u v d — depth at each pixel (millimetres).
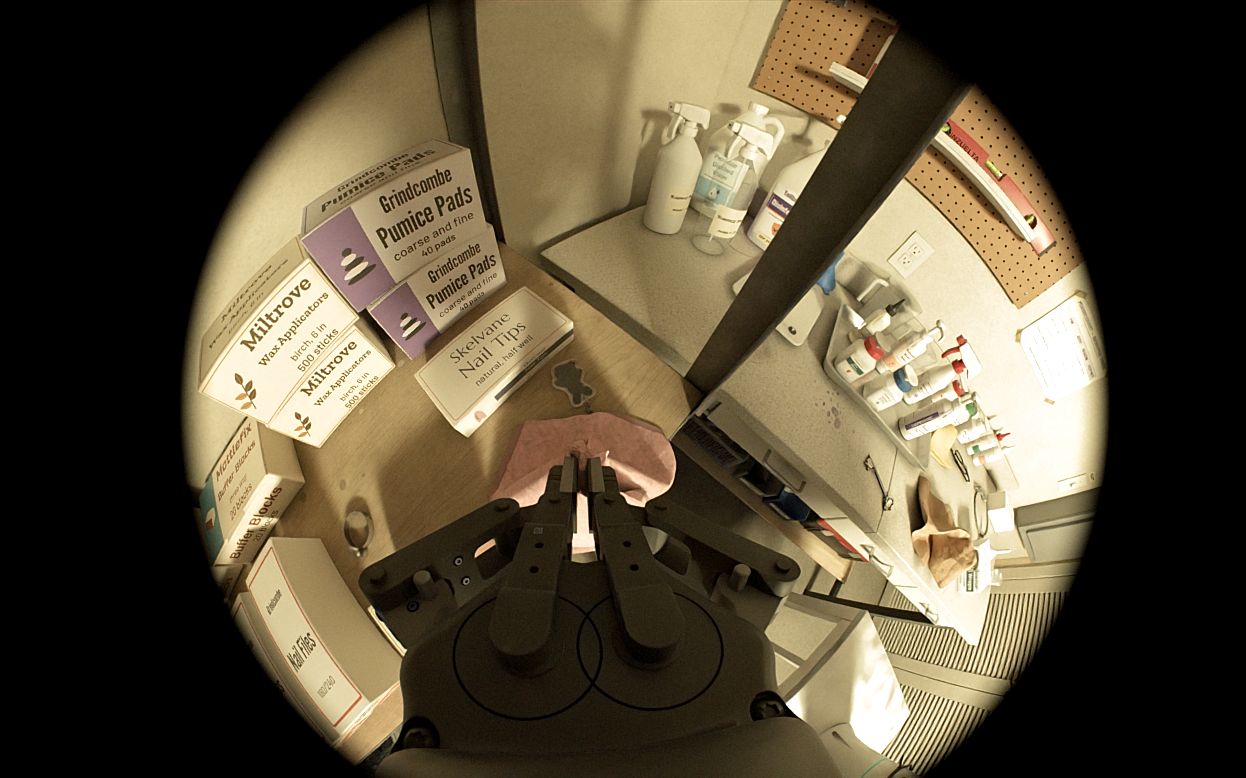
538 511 86
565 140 324
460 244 233
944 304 429
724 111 454
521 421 275
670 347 406
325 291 137
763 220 520
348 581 160
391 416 243
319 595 115
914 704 446
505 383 258
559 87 230
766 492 1009
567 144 334
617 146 410
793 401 412
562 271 438
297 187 89
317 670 68
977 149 138
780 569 65
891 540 348
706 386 318
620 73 260
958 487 439
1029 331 259
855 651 299
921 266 423
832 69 199
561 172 378
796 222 131
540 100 233
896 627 880
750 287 189
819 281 565
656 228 508
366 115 98
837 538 894
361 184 121
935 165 241
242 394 86
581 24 149
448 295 265
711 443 1005
